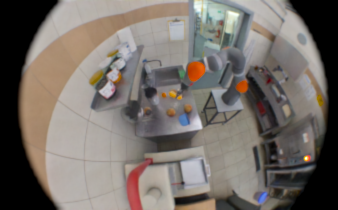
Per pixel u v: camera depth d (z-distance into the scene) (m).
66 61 0.150
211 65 0.575
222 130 1.658
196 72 0.582
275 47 0.683
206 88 2.246
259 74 1.298
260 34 0.733
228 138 1.553
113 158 0.417
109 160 0.374
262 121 1.387
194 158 0.808
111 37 0.477
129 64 0.515
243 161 1.234
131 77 0.436
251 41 0.905
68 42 0.122
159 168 0.454
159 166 0.465
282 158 0.530
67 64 0.160
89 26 0.211
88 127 0.295
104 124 0.426
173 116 0.983
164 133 0.893
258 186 0.765
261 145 1.295
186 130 0.892
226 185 1.046
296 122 0.519
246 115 1.749
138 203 0.082
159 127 0.922
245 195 0.764
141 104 1.097
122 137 0.595
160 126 0.927
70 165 0.119
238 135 1.546
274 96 0.983
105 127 0.430
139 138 0.912
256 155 1.217
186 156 0.841
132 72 0.459
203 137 1.636
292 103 0.686
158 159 0.842
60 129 0.129
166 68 1.433
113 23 0.444
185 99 1.084
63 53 0.118
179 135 1.067
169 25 0.840
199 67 0.558
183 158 0.832
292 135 0.433
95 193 0.154
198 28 5.342
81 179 0.134
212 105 1.979
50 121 0.086
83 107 0.280
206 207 0.430
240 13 0.613
